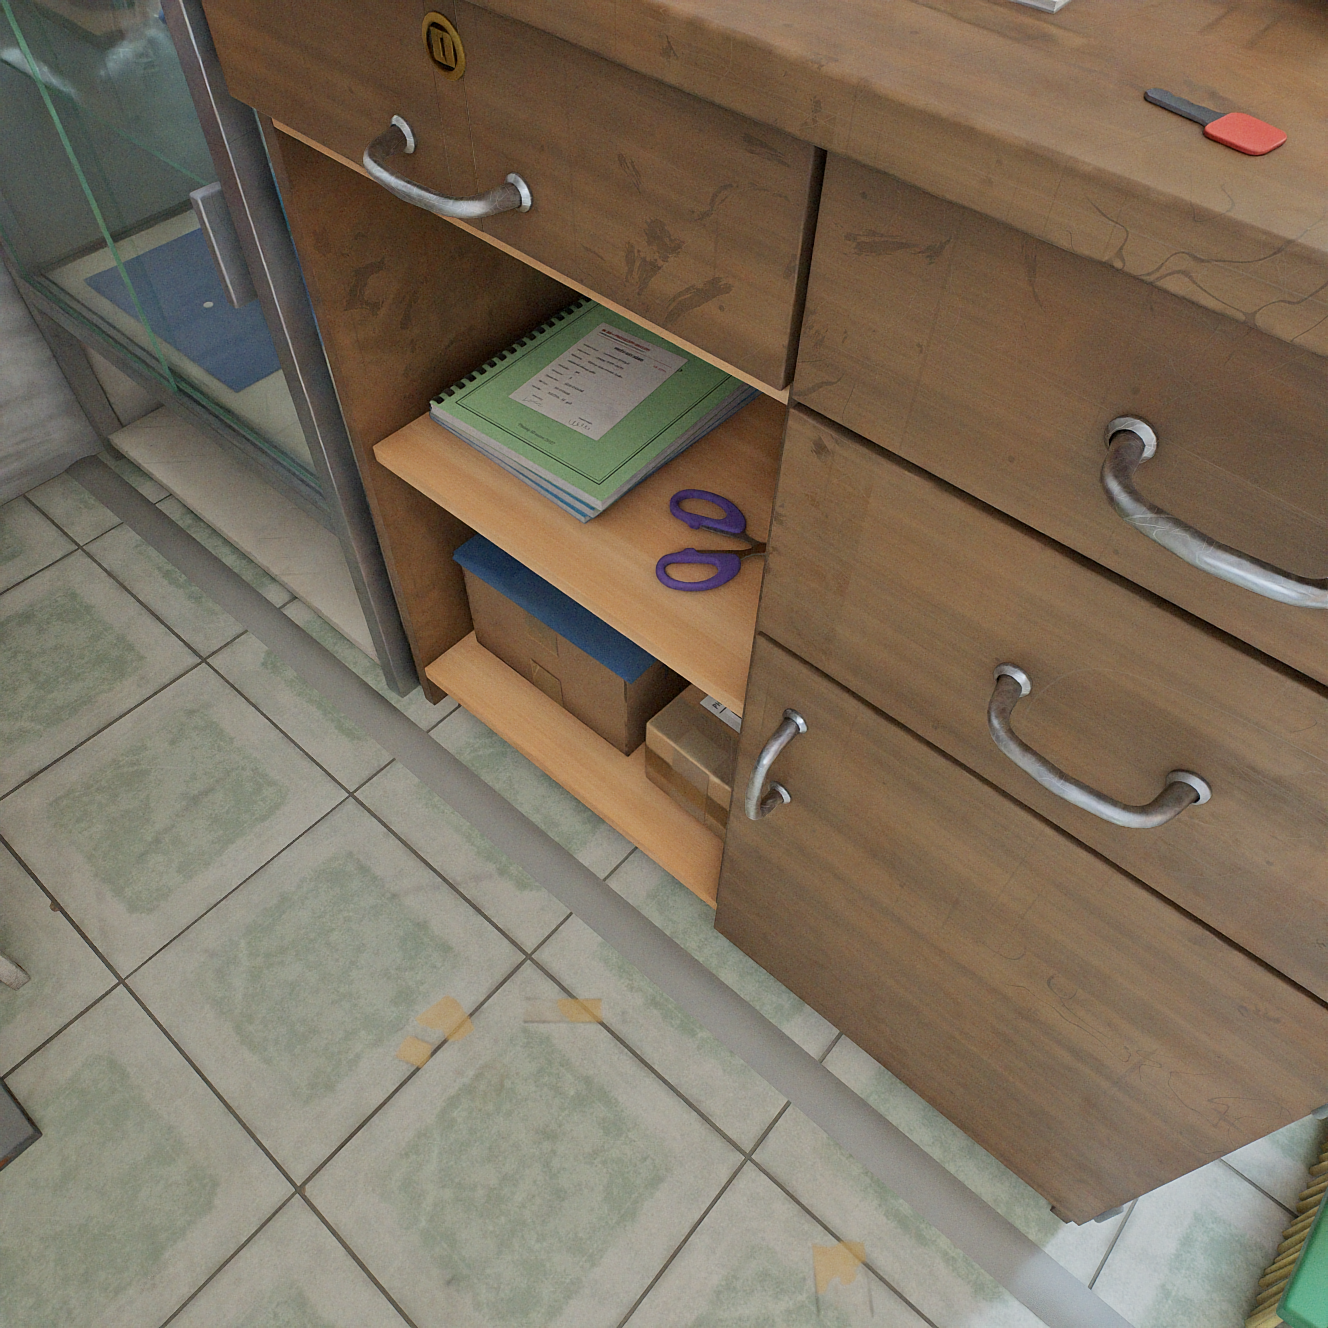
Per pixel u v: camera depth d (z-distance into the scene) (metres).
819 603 0.601
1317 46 0.396
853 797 0.708
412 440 0.967
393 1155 0.974
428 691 1.268
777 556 0.601
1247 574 0.356
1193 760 0.482
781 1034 1.049
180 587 1.399
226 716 1.273
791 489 0.556
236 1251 0.924
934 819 0.657
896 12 0.407
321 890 1.136
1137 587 0.451
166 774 1.221
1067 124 0.352
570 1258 0.925
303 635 1.349
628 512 0.915
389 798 1.208
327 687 1.298
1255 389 0.359
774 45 0.387
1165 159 0.339
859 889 0.784
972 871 0.664
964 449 0.461
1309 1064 0.557
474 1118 0.995
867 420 0.490
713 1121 0.999
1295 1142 0.999
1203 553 0.361
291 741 1.254
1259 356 0.352
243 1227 0.935
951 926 0.725
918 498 0.498
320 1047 1.033
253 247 0.809
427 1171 0.966
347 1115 0.995
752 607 0.850
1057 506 0.446
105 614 1.368
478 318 0.977
